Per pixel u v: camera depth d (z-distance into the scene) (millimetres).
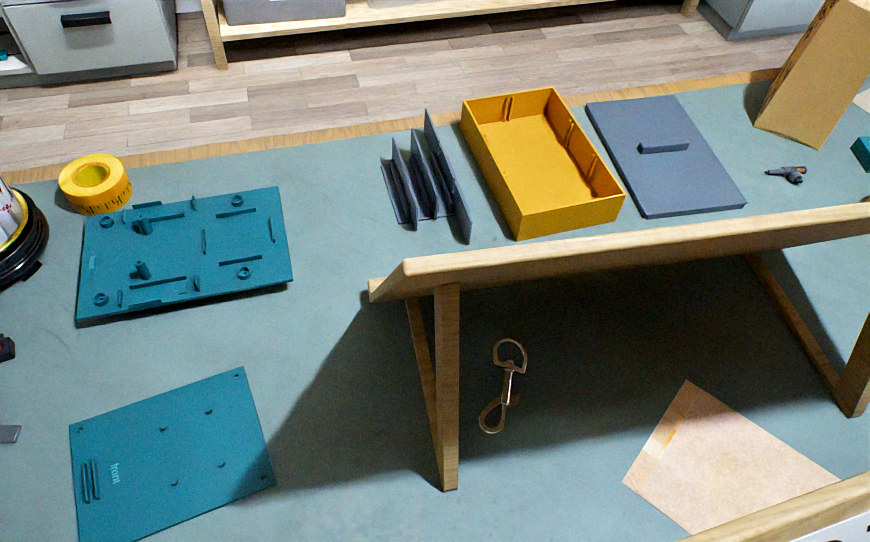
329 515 471
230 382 531
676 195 689
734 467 506
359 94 1966
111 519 459
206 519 466
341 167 706
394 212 667
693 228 288
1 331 557
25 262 580
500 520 474
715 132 774
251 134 1827
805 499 213
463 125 742
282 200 671
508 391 532
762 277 625
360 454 501
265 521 467
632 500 488
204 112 1879
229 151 714
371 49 2121
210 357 550
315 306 588
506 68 2087
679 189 695
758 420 535
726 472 503
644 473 501
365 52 2109
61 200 657
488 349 567
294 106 1916
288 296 594
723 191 696
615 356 568
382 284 397
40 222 608
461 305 596
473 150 724
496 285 565
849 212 300
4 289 584
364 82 2006
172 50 1914
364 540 461
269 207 634
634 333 585
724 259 646
